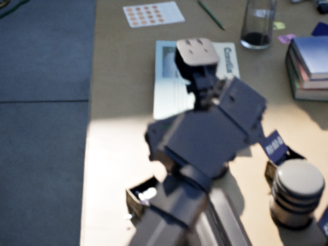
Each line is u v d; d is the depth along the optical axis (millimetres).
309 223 952
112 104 1177
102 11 1456
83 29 2738
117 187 1004
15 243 1784
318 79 1171
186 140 510
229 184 1023
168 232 488
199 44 662
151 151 625
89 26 2761
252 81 1261
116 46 1339
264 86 1249
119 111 1161
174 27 1415
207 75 633
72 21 2788
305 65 1191
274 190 947
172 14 1461
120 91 1211
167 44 1267
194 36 1388
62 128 2198
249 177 1039
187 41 660
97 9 1462
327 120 1172
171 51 1247
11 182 1975
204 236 767
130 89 1218
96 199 981
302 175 914
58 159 2071
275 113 1181
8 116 2235
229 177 1036
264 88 1244
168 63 1212
